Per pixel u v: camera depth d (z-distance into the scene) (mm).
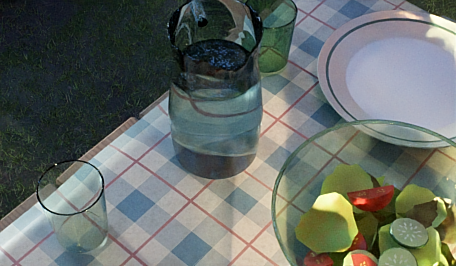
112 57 2039
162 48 2083
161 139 927
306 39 1047
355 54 1019
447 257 793
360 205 800
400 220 774
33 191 1765
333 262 759
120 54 2066
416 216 814
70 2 2203
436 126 936
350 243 768
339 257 798
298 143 926
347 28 1034
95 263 813
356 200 799
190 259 818
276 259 819
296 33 1055
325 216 805
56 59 2050
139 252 823
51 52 2067
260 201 869
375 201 791
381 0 1100
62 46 2083
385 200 794
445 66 1005
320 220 805
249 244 831
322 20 1071
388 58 1015
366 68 1002
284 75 1002
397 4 1096
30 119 1907
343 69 998
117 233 838
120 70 2026
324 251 780
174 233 839
